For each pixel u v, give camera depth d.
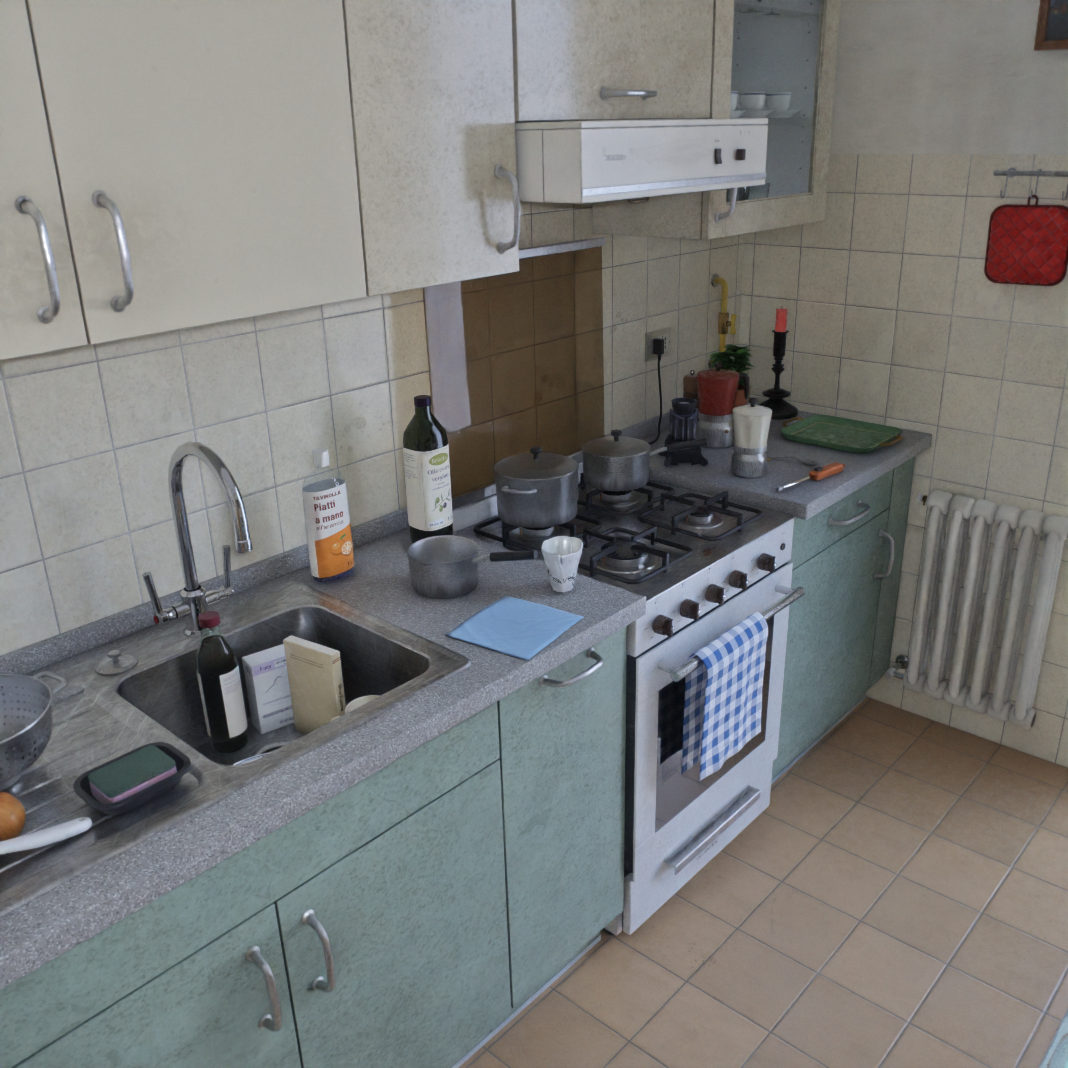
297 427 1.931
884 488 2.661
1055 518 2.488
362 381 2.022
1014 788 2.678
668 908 2.303
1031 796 2.644
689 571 1.995
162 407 1.713
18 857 1.203
